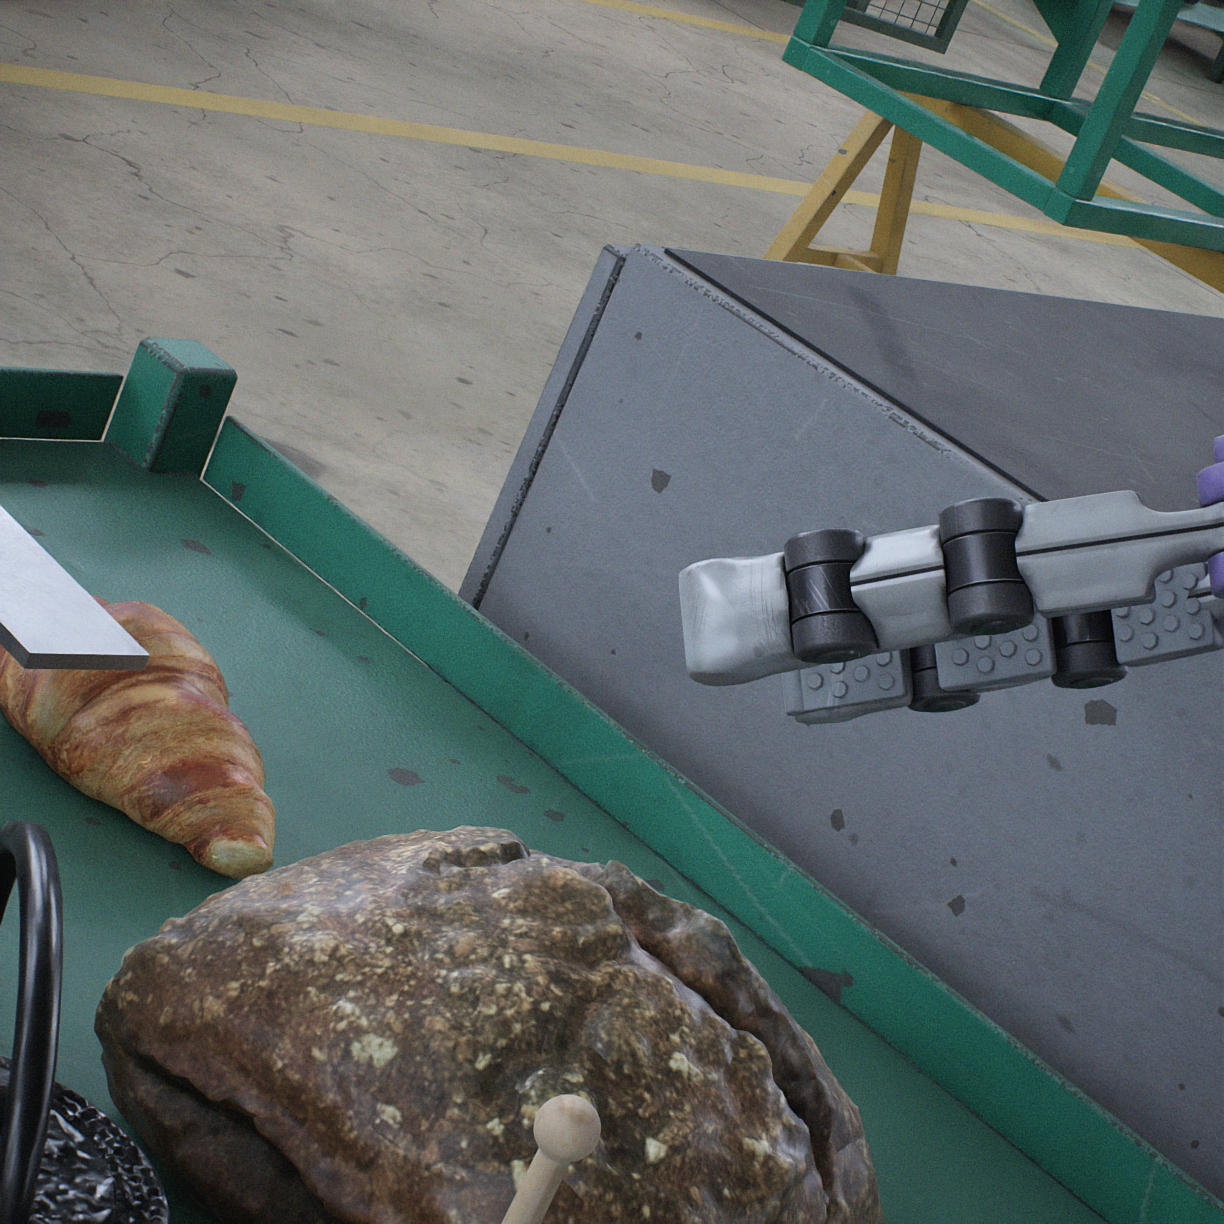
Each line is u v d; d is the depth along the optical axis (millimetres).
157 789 824
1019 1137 867
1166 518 464
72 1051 721
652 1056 660
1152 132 5039
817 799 1075
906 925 1050
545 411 1159
